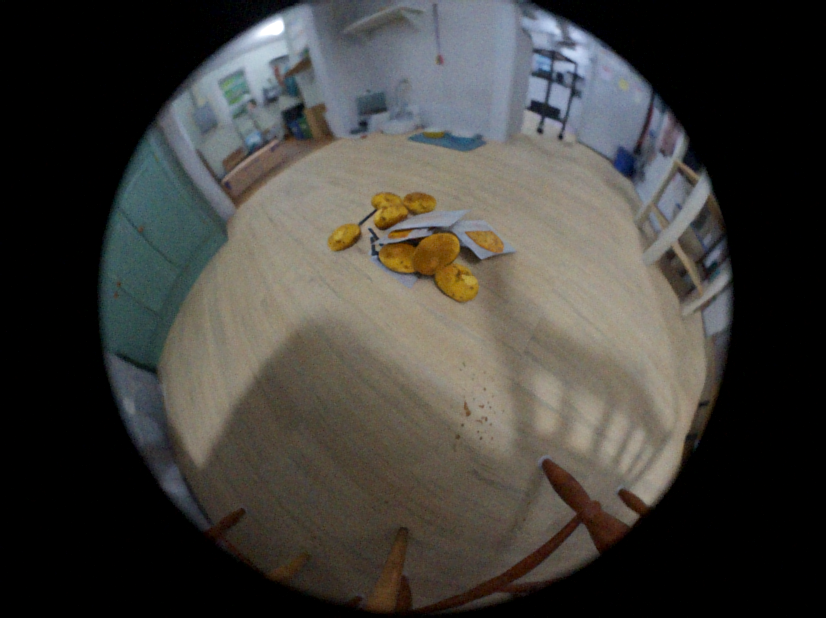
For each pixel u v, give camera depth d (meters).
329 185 0.635
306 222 0.531
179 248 0.372
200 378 0.306
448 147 0.709
